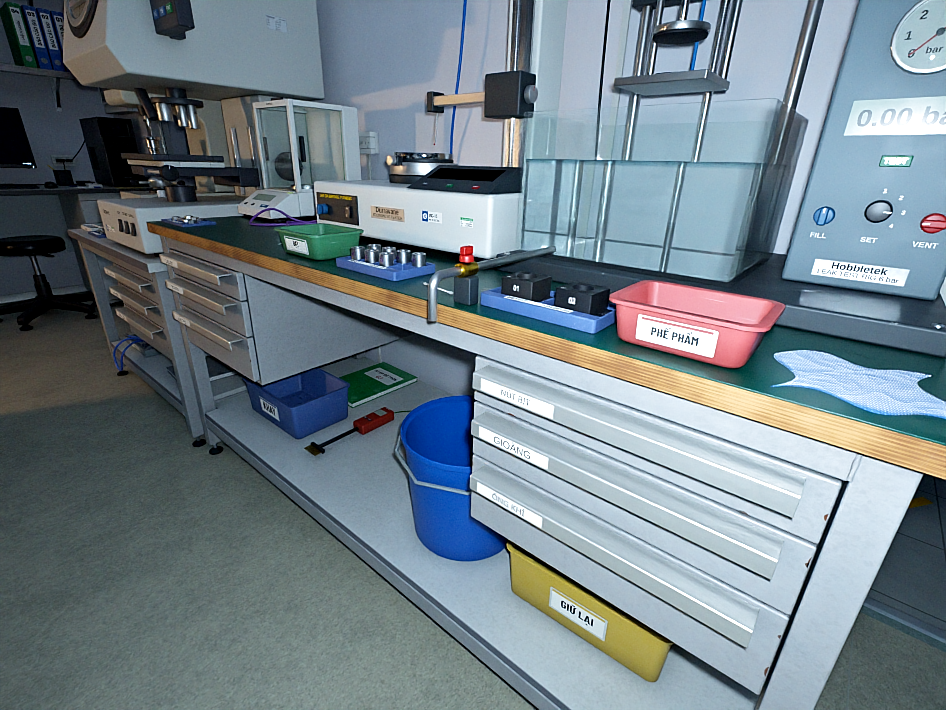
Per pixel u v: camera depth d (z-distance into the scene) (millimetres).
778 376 438
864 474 390
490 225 828
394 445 1381
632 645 757
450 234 890
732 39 719
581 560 626
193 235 1101
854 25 572
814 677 464
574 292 561
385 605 1075
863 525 401
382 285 720
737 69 925
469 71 1322
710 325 442
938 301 594
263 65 1495
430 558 992
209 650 968
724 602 489
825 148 619
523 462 646
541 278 621
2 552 1192
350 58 1615
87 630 1003
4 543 1219
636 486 517
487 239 837
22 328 2642
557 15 942
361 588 1116
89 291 3433
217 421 1482
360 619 1041
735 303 518
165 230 1245
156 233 1296
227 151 2005
